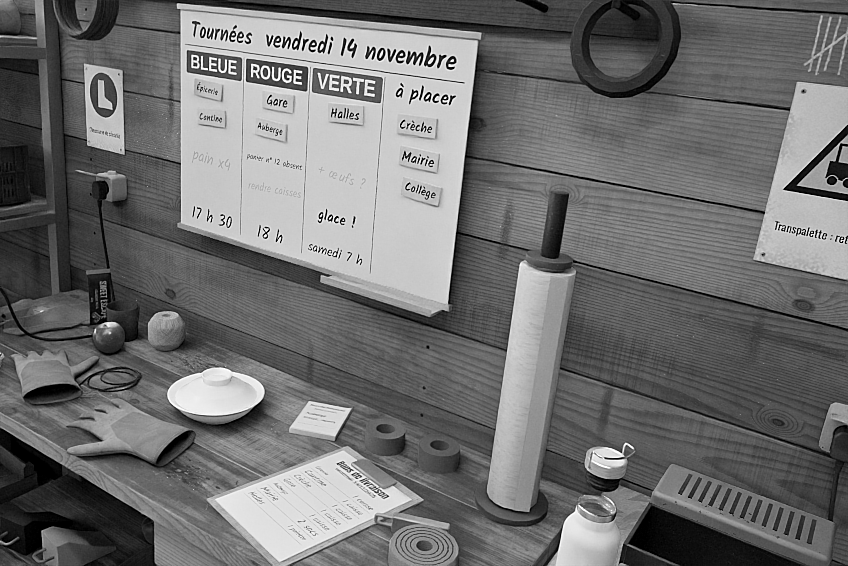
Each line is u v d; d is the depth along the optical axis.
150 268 2.067
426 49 1.409
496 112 1.410
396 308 1.637
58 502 2.256
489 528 1.346
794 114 1.141
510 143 1.408
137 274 2.104
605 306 1.376
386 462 1.519
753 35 1.151
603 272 1.364
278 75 1.616
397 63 1.450
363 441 1.587
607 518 0.934
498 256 1.474
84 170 2.135
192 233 1.944
